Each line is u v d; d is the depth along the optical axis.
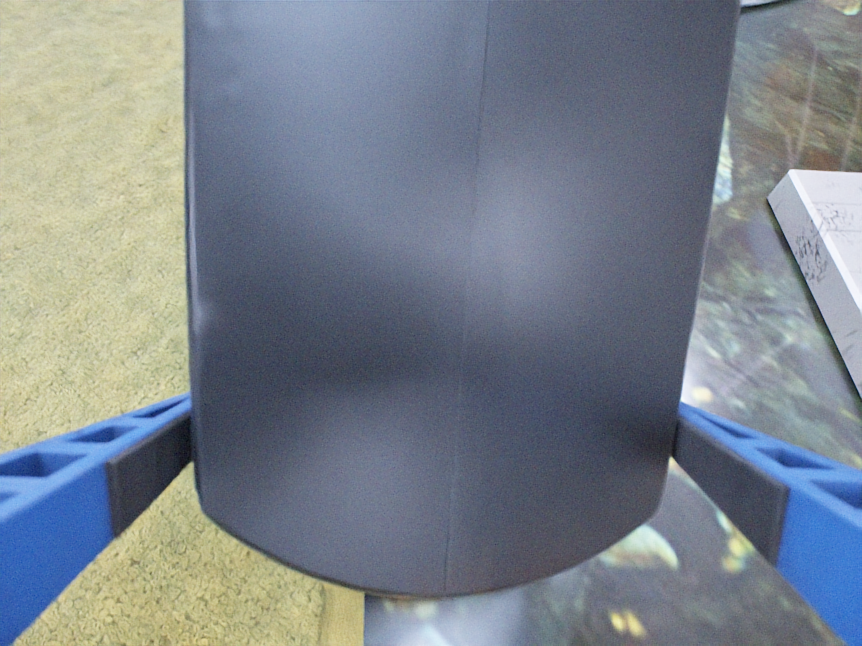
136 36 0.280
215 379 0.076
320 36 0.075
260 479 0.078
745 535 0.071
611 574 0.142
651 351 0.088
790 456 0.075
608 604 0.137
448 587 0.084
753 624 0.136
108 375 0.166
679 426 0.090
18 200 0.209
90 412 0.159
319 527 0.080
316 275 0.077
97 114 0.241
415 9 0.077
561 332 0.085
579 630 0.134
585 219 0.084
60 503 0.059
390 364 0.080
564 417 0.086
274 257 0.076
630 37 0.083
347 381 0.079
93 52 0.270
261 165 0.075
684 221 0.087
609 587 0.140
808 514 0.060
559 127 0.082
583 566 0.142
